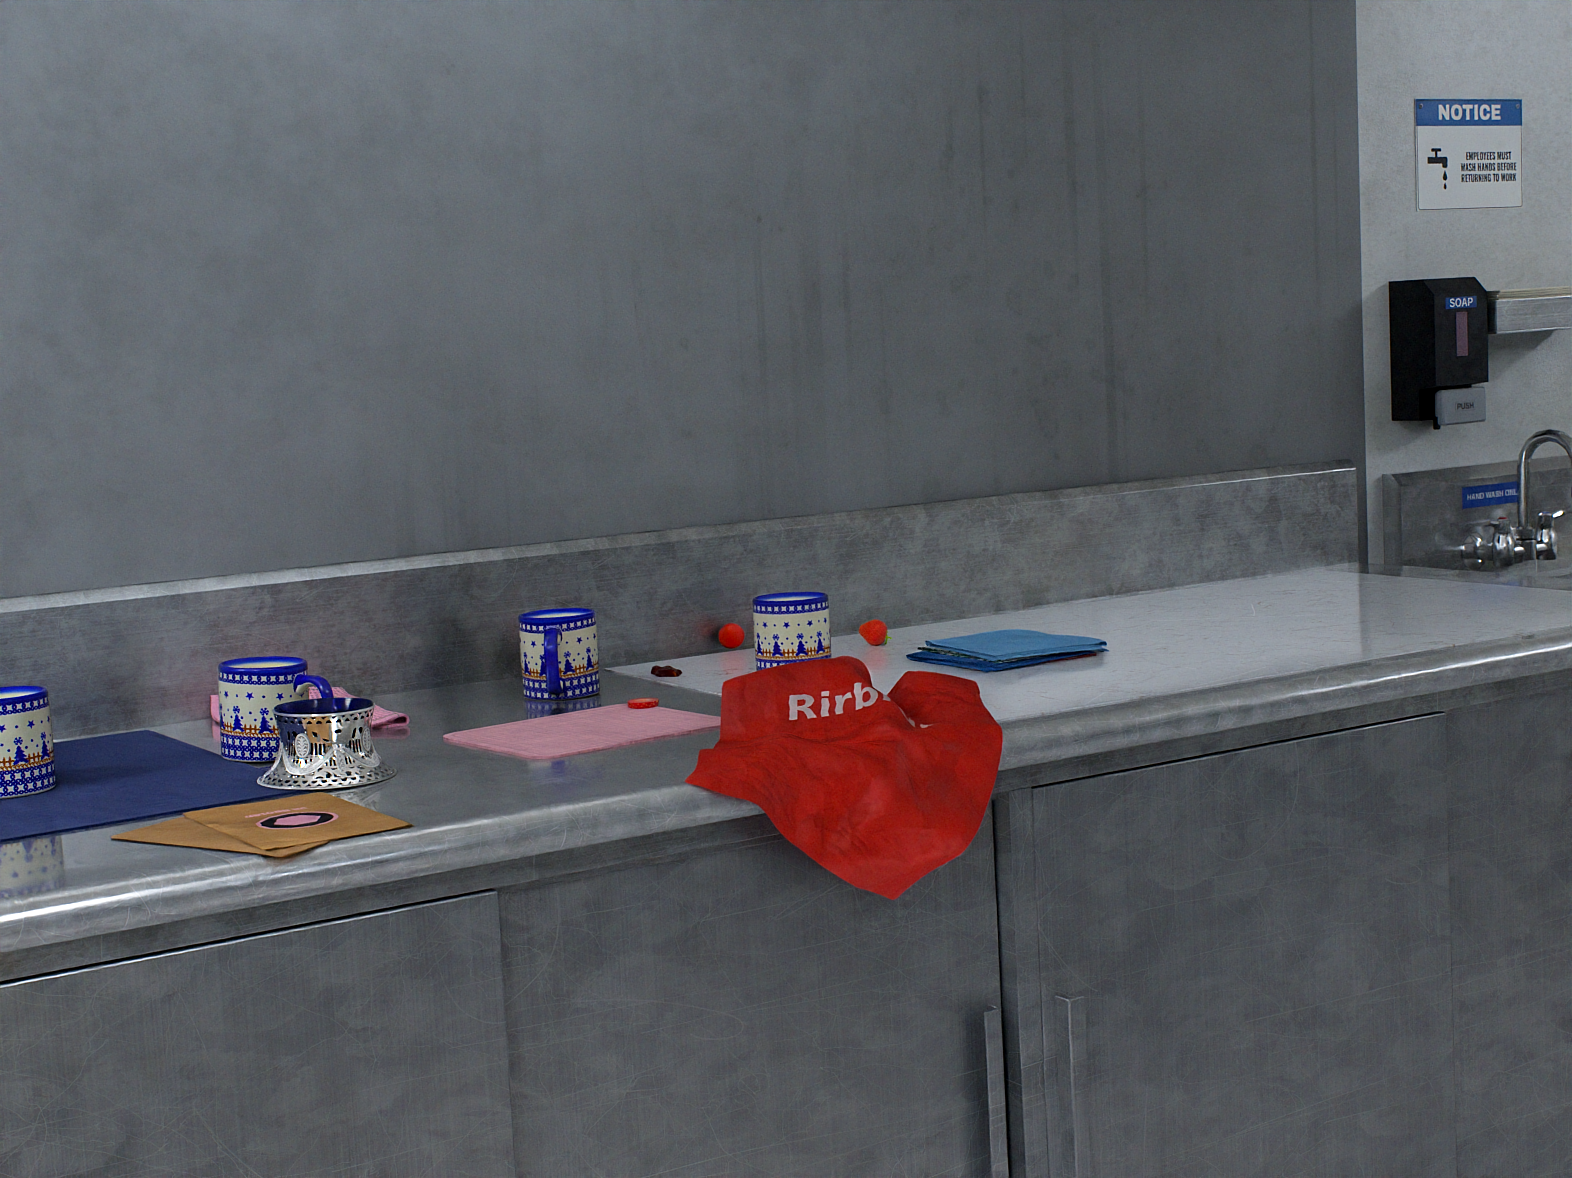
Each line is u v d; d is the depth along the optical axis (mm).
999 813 2407
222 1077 1965
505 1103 2108
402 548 2831
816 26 3095
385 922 2033
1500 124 3798
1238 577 3526
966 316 3258
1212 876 2550
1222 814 2552
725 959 2250
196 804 2157
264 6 2696
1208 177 3477
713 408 3050
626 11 2944
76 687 2605
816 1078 2317
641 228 2976
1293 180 3568
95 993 1903
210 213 2678
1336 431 3653
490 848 2032
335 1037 2016
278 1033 1988
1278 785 2593
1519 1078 2874
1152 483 3433
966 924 2404
